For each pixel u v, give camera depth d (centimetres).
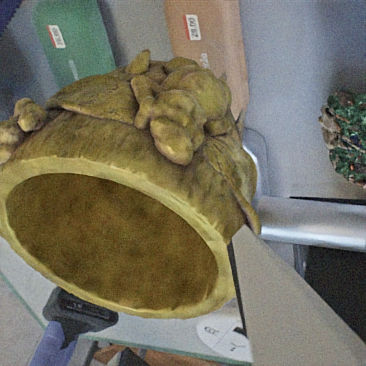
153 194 28.2
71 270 39.5
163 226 42.5
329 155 38.0
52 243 39.1
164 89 31.1
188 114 28.9
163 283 39.5
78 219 41.1
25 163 29.6
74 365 273.4
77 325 69.9
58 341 67.6
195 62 36.1
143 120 29.2
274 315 6.1
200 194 28.6
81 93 32.7
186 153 28.3
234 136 35.1
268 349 5.6
